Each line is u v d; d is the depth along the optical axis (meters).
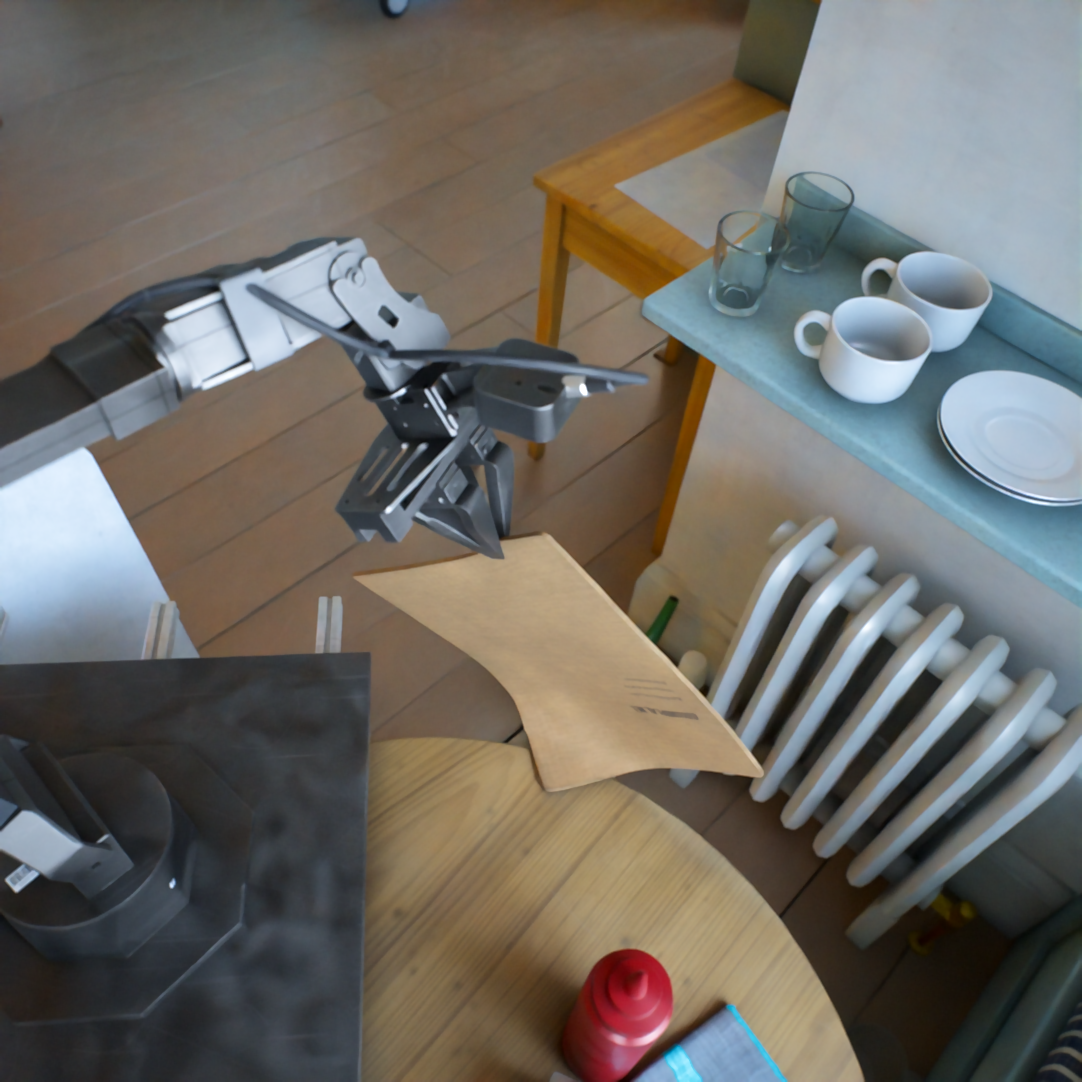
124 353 0.441
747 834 1.575
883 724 1.340
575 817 0.812
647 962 0.585
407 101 2.891
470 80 2.997
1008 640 1.206
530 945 0.746
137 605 1.037
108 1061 0.654
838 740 1.236
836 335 0.859
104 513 0.944
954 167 0.931
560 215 1.562
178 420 2.032
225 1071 0.655
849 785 1.589
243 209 2.499
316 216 2.506
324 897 0.731
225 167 2.608
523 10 3.318
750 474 1.381
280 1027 0.674
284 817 0.766
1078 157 0.848
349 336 0.475
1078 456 0.860
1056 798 1.296
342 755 0.801
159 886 0.665
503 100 2.939
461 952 0.739
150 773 0.694
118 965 0.682
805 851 1.566
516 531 1.922
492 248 2.482
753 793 1.463
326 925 0.718
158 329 0.443
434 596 0.724
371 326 0.502
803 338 0.901
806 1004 0.736
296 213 2.507
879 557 1.287
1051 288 0.928
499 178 2.680
